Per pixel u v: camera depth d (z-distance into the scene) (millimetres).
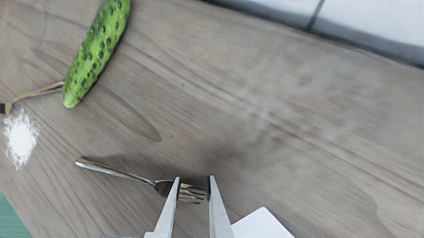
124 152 219
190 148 182
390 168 120
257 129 155
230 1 172
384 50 130
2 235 729
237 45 159
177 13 183
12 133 330
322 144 136
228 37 162
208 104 172
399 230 120
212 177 161
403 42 121
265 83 151
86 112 245
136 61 207
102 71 230
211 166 173
